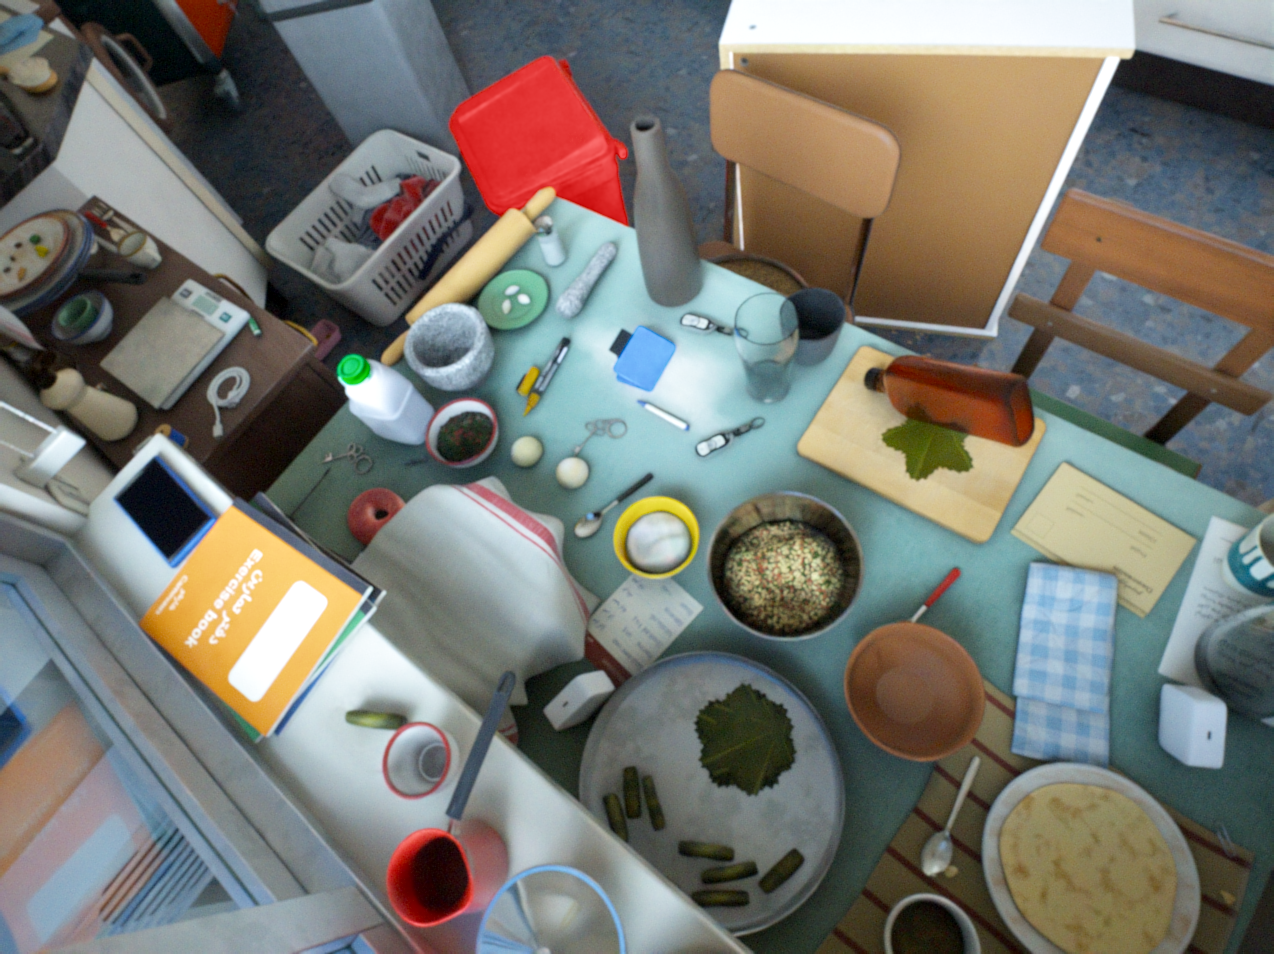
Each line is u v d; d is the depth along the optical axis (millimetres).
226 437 1087
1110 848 679
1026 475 864
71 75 1497
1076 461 858
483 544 848
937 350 1785
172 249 1308
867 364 954
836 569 825
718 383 1006
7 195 1379
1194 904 640
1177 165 1873
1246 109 1859
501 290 1150
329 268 2063
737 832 761
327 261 2084
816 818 752
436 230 2129
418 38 2160
